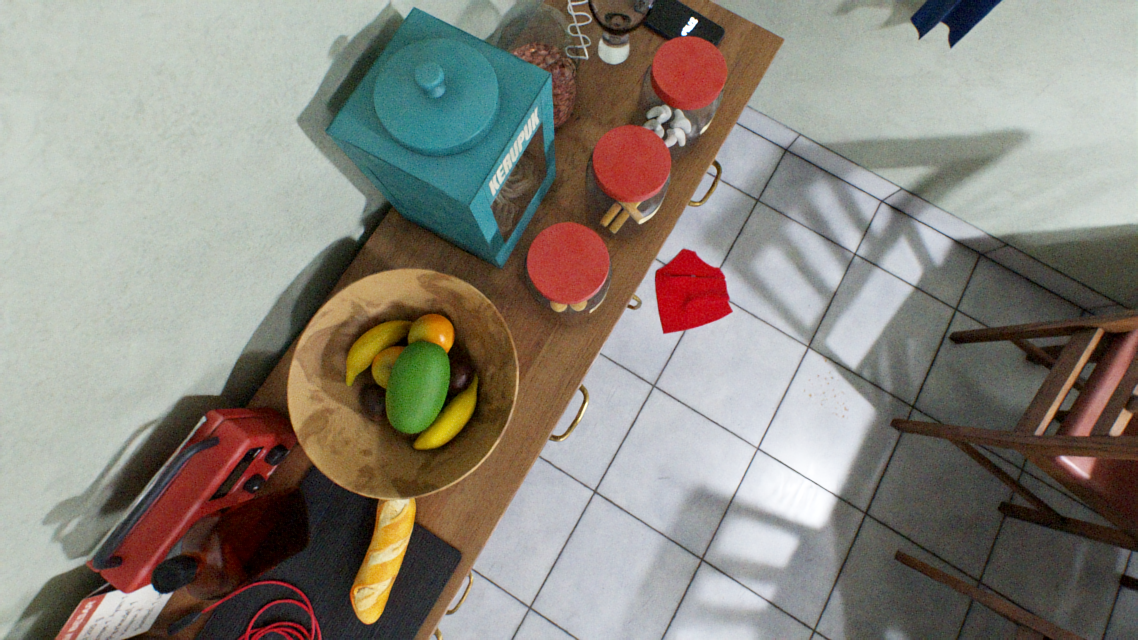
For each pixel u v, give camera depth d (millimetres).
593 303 723
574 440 1473
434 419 605
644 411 1495
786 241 1617
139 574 525
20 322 382
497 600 1379
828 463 1473
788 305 1572
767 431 1489
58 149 344
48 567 542
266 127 490
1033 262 1526
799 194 1654
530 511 1429
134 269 444
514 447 679
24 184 337
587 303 723
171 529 534
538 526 1421
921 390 1524
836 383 1523
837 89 1357
